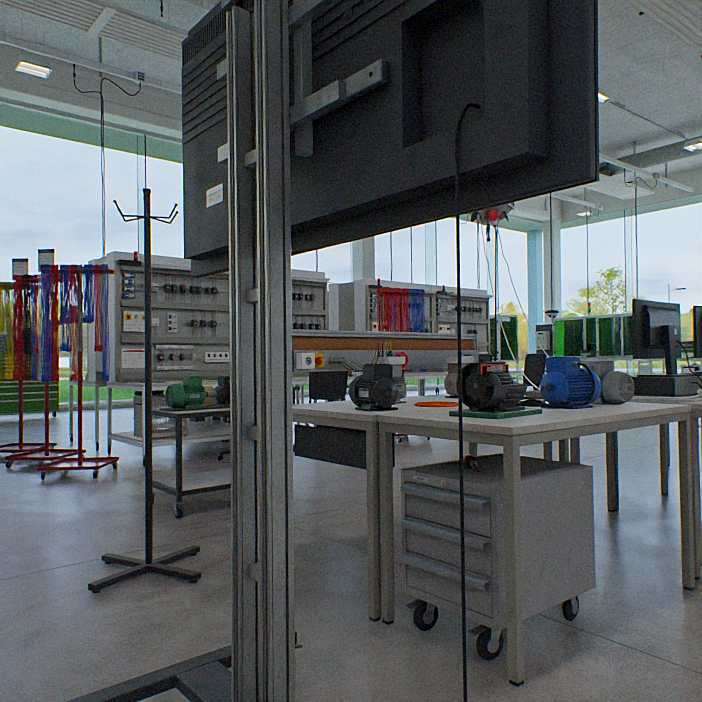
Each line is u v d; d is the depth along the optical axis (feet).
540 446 22.004
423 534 7.052
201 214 6.291
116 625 7.494
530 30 3.345
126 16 29.773
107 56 38.850
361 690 5.949
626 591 8.388
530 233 82.584
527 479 6.629
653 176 56.774
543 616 7.611
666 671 6.279
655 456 19.606
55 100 39.060
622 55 39.529
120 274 20.890
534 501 6.680
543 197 72.492
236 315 4.785
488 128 3.521
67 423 32.514
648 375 10.738
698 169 63.180
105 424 31.700
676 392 10.203
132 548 10.551
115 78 41.400
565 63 3.358
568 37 3.346
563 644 6.860
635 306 10.431
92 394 61.658
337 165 4.582
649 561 9.603
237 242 4.780
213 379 22.588
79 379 17.671
